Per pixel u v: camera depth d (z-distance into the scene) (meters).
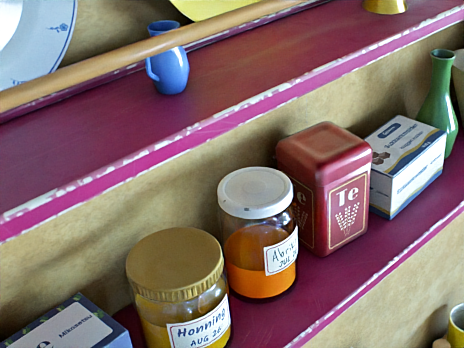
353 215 0.666
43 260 0.505
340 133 0.655
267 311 0.599
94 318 0.483
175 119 0.395
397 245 0.685
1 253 0.472
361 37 0.514
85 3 0.452
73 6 0.407
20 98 0.297
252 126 0.644
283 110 0.672
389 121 0.787
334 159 0.615
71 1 0.406
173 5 0.514
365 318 1.014
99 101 0.412
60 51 0.410
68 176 0.339
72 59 0.461
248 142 0.648
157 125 0.388
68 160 0.352
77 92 0.417
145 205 0.571
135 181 0.552
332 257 0.666
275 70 0.457
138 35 0.499
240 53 0.481
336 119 0.752
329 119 0.741
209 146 0.607
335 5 0.575
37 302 0.515
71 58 0.460
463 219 1.179
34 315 0.517
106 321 0.481
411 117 0.887
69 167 0.347
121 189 0.543
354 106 0.770
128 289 0.592
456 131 0.808
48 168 0.345
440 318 1.287
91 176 0.342
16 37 0.395
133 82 0.436
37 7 0.396
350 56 0.484
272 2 0.407
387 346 1.129
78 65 0.319
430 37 0.847
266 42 0.500
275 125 0.671
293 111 0.685
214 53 0.480
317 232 0.645
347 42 0.504
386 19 0.550
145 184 0.562
